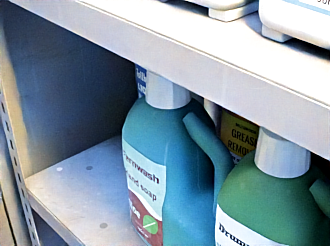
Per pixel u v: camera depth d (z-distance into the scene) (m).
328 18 0.356
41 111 1.018
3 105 0.823
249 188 0.549
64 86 1.032
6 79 0.832
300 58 0.386
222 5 0.440
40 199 0.888
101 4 0.503
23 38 0.923
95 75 1.077
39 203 0.885
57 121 1.057
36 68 0.969
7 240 1.092
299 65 0.376
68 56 1.009
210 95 0.413
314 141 0.346
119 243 0.795
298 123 0.351
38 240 0.981
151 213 0.725
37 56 0.960
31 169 0.945
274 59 0.385
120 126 1.191
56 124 1.058
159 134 0.654
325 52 0.395
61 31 0.974
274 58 0.387
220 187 0.642
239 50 0.401
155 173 0.677
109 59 1.085
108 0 0.513
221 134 0.809
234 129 0.773
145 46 0.457
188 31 0.437
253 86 0.371
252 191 0.546
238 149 0.784
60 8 0.552
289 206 0.525
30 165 0.939
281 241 0.537
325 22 0.359
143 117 0.671
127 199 0.885
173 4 0.498
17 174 0.913
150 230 0.749
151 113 0.667
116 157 0.993
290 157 0.519
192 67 0.417
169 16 0.469
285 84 0.351
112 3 0.505
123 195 0.894
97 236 0.809
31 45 0.941
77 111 1.083
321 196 0.526
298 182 0.535
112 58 1.090
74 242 0.821
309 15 0.368
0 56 0.807
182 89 0.652
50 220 0.874
